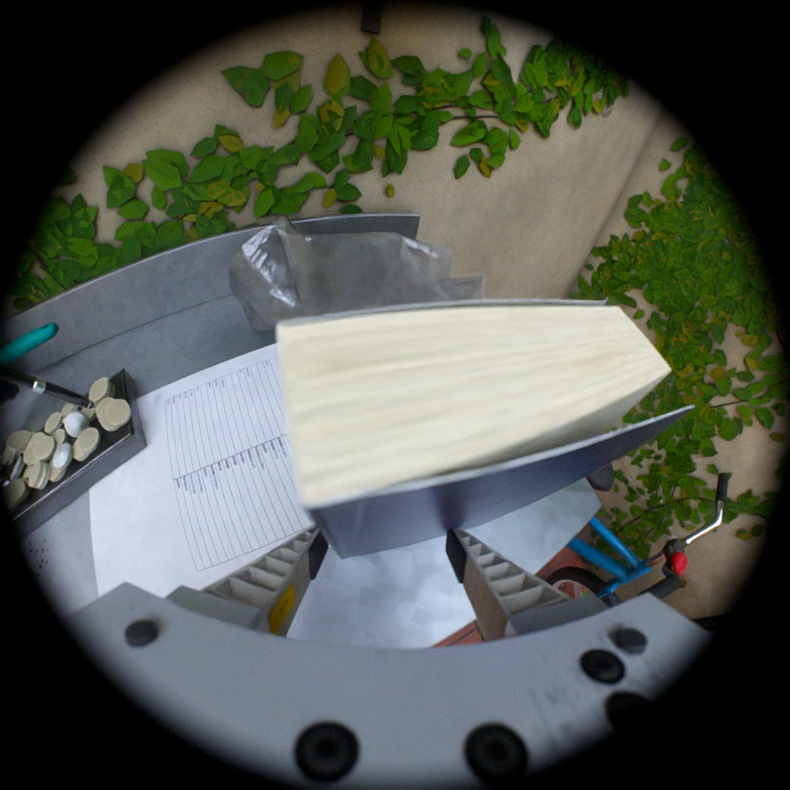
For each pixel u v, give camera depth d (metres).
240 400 0.231
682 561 0.293
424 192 0.337
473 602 0.081
